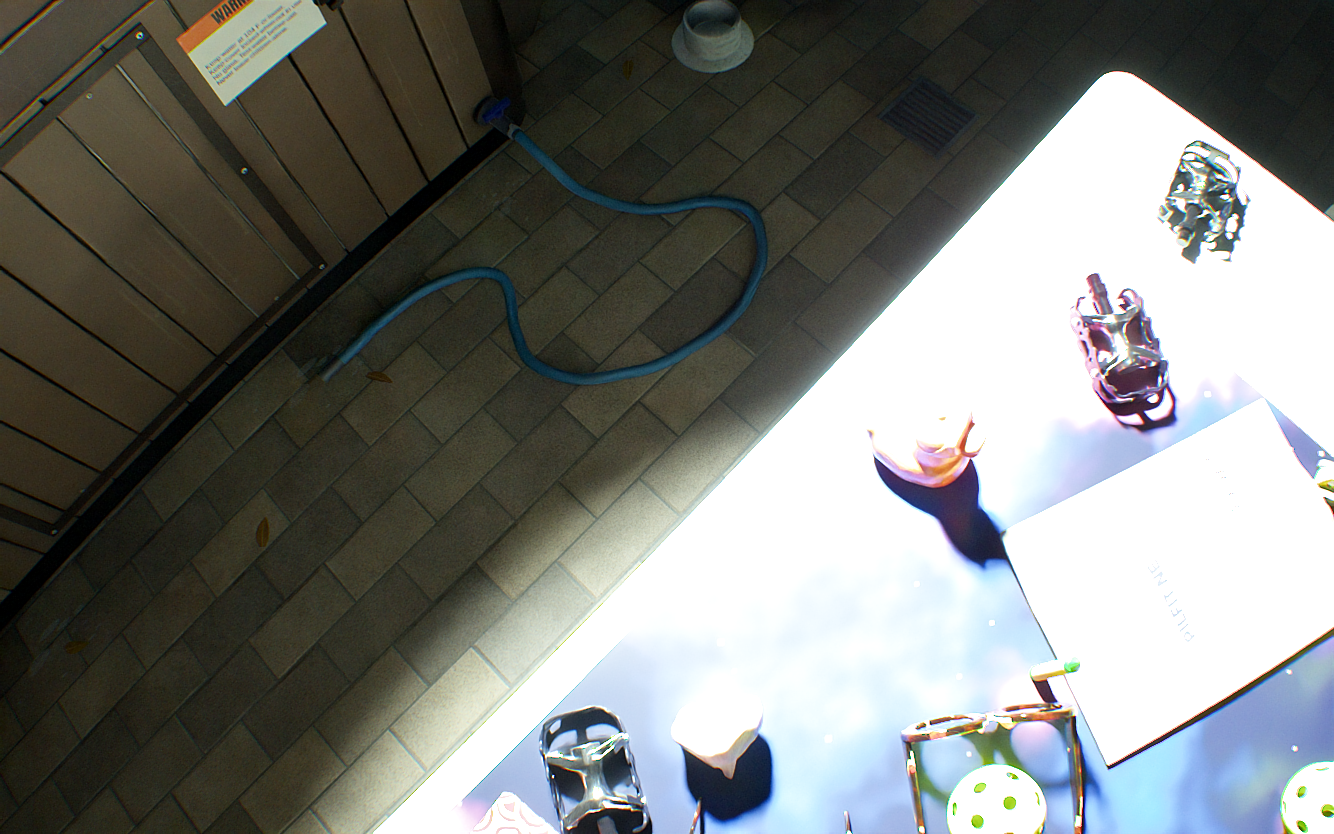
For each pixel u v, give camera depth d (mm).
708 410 1570
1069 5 1856
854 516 737
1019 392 764
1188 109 1734
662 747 682
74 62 951
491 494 1544
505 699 1417
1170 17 1831
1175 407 747
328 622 1482
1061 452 742
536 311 1665
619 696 699
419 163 1656
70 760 1414
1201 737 646
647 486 1529
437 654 1450
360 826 1354
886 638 699
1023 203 833
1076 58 1798
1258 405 730
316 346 1677
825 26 1868
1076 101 1756
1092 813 634
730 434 1551
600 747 662
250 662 1464
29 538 1429
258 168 1350
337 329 1686
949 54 1819
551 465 1555
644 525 1505
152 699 1449
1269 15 1823
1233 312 776
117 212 1183
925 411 675
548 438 1573
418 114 1554
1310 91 1737
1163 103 867
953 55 1818
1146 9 1843
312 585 1507
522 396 1606
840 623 707
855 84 1804
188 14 1065
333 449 1597
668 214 1720
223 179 1307
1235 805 623
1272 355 758
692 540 741
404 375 1639
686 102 1816
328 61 1314
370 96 1435
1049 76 1784
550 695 704
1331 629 664
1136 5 1848
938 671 686
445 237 1741
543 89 1858
